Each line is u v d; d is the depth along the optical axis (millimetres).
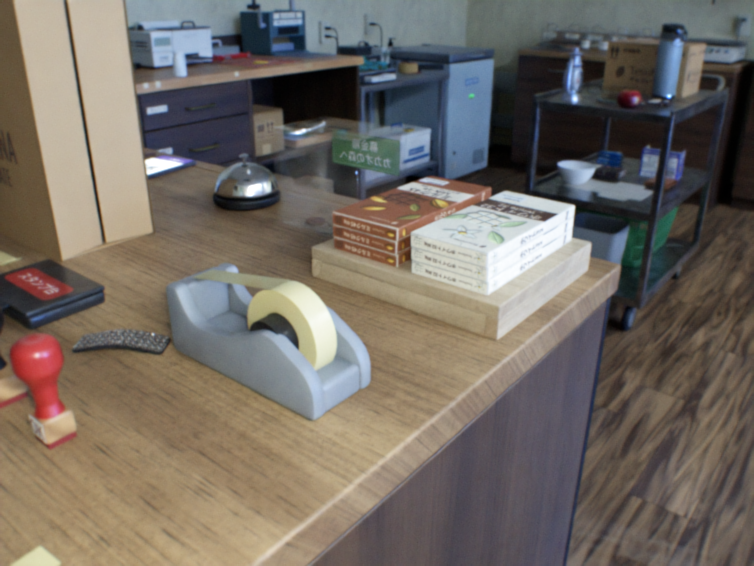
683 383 2103
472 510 517
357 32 3987
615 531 1525
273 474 375
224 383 461
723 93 2476
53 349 375
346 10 3864
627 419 1927
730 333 2409
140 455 389
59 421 391
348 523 373
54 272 597
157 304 575
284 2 3487
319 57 3102
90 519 341
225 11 3214
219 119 2602
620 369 2182
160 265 655
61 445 396
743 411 1960
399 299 570
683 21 3959
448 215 621
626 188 2423
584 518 1564
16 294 553
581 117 4048
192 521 341
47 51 602
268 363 428
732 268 2975
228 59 3028
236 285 509
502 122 4851
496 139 5025
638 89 2443
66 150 642
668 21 4012
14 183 674
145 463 383
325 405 425
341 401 438
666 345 2329
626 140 3919
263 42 3162
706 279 2861
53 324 540
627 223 2431
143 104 2325
